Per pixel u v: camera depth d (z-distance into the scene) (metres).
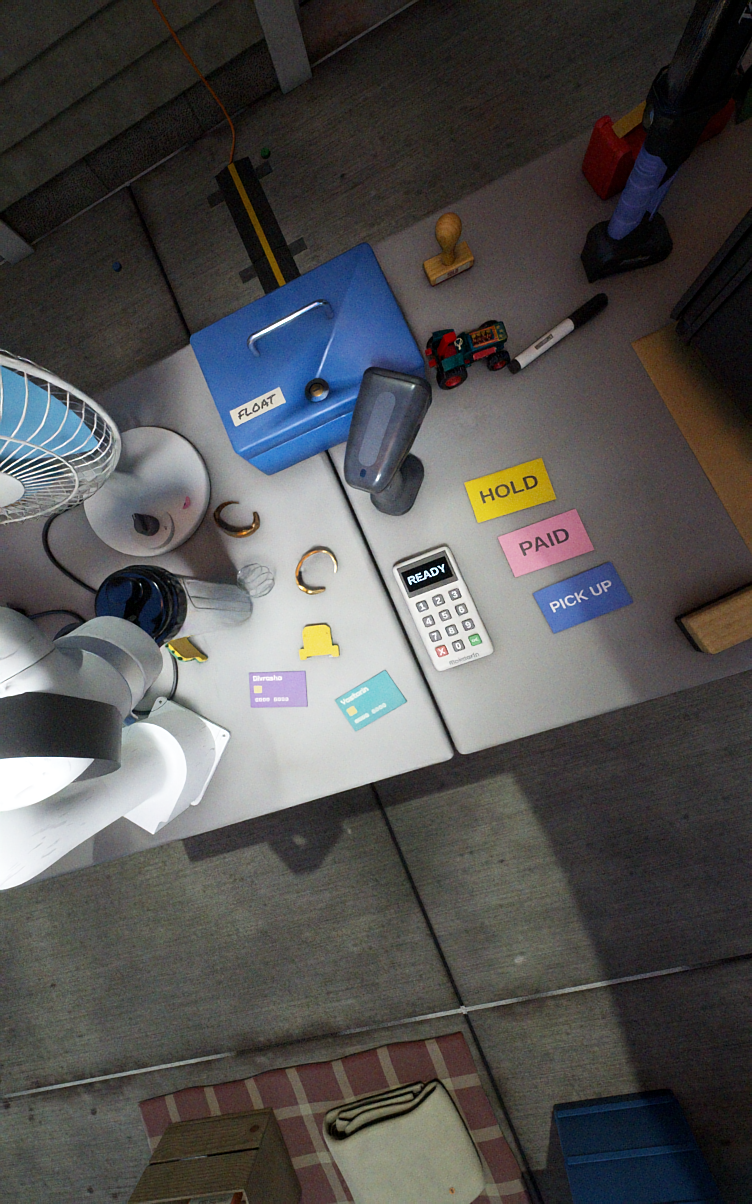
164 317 1.480
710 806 1.133
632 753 1.172
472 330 0.550
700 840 1.136
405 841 1.287
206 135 1.461
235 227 1.434
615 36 1.213
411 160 1.321
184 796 0.553
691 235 0.502
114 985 1.471
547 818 1.211
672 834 1.149
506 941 1.226
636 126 0.491
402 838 1.289
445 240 0.496
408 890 1.283
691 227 0.503
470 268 0.551
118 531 0.619
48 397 0.336
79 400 1.542
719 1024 1.120
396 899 1.289
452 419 0.552
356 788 1.319
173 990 1.428
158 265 1.490
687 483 0.499
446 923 1.260
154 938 1.445
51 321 1.572
